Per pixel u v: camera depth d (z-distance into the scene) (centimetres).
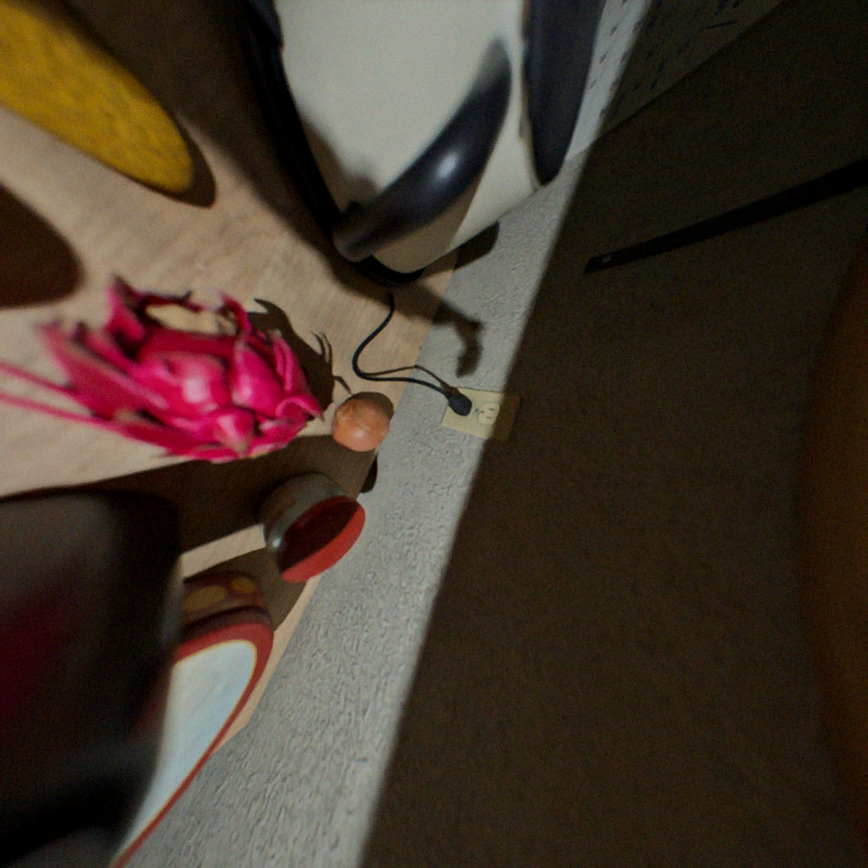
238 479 21.1
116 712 8.2
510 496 22.0
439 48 12.9
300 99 17.6
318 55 15.9
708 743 13.8
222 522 21.1
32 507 14.4
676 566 15.4
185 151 15.7
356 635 26.3
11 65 12.7
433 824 18.5
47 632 9.3
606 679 15.6
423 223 13.3
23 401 11.6
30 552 11.8
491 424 25.3
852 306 15.6
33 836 6.9
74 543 12.4
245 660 20.0
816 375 15.6
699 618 14.6
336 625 28.2
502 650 18.6
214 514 20.6
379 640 24.6
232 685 19.9
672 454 17.1
